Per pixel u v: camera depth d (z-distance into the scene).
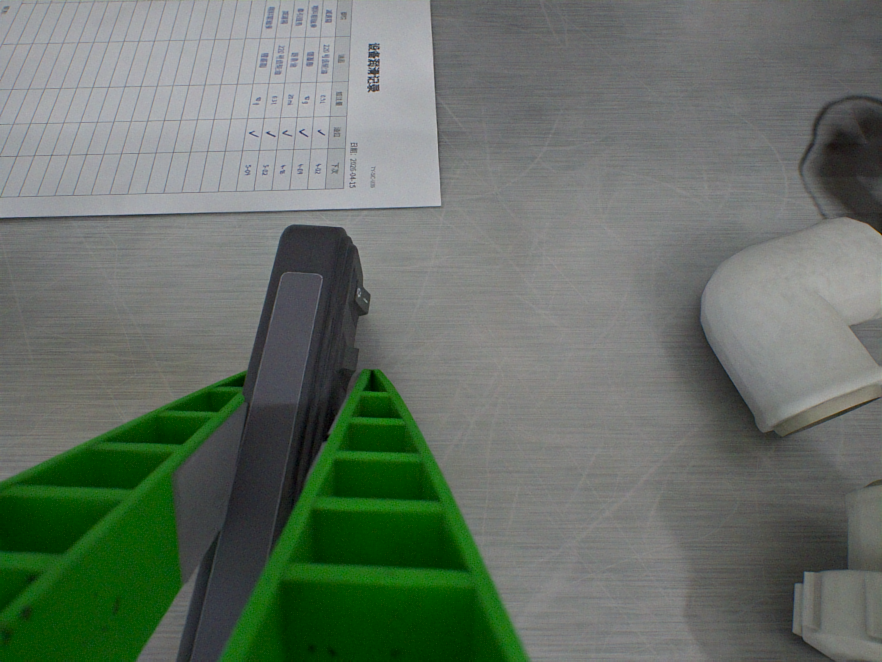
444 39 0.241
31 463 0.158
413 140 0.213
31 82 0.228
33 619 0.060
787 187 0.204
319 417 0.124
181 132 0.215
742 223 0.196
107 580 0.073
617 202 0.201
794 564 0.146
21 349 0.174
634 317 0.179
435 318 0.179
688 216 0.198
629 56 0.236
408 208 0.200
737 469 0.157
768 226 0.196
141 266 0.188
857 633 0.109
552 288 0.184
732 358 0.153
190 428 0.112
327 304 0.134
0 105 0.222
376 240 0.193
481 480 0.156
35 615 0.060
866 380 0.134
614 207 0.200
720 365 0.172
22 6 0.251
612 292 0.184
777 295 0.146
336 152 0.211
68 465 0.093
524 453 0.159
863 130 0.216
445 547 0.079
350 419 0.112
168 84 0.228
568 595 0.143
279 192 0.202
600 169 0.208
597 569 0.146
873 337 0.176
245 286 0.185
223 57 0.235
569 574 0.145
